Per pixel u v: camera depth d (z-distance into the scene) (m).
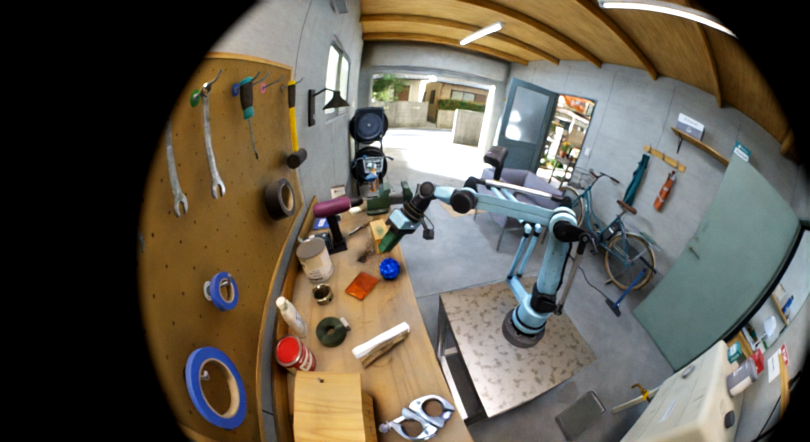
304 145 0.676
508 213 0.512
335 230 0.664
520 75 3.186
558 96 2.732
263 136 0.288
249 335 0.232
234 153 0.183
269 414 0.202
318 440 0.176
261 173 0.321
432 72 2.917
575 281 2.148
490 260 2.158
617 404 1.131
